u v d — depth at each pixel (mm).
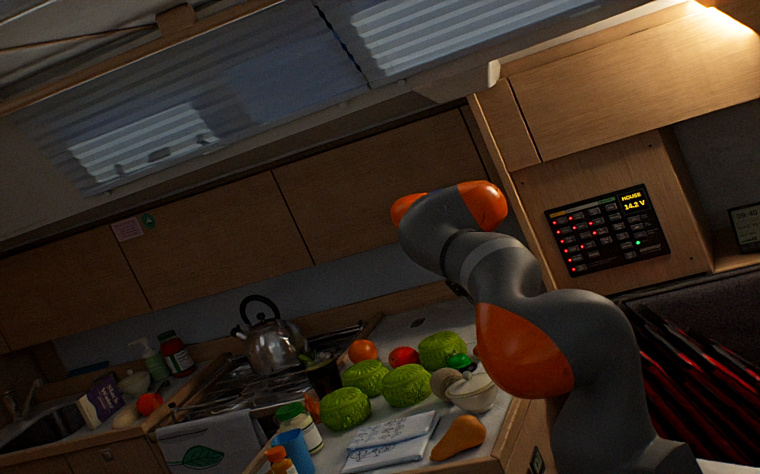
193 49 2362
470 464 1783
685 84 2276
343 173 2839
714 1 2233
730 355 2106
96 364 3543
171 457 2756
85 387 3471
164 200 3172
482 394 2001
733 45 2219
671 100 2297
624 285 2491
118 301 3217
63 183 2750
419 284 3078
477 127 2680
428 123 2717
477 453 1856
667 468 1519
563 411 1644
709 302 2373
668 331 2083
